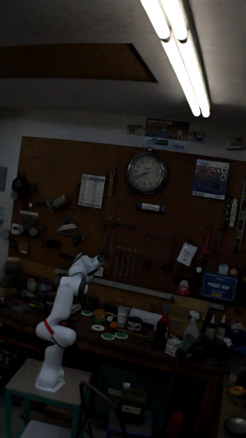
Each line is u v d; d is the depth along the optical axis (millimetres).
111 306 3085
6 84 2548
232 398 1995
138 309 3067
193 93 2014
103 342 2581
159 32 1125
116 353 2580
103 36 1468
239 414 1817
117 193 3241
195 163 3030
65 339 2082
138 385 2661
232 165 2941
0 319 2863
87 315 3036
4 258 3655
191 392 2726
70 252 3403
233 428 1660
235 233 2962
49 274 3482
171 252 3097
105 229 3266
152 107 2766
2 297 3121
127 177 3161
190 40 1272
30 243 3525
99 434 2760
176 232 3106
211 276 2943
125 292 3267
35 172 3471
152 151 3111
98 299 3257
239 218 2906
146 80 2074
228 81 1814
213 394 2386
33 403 2887
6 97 3039
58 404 1969
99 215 3301
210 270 3034
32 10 1250
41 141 3437
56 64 1967
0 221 3645
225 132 2966
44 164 3438
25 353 2956
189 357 2336
